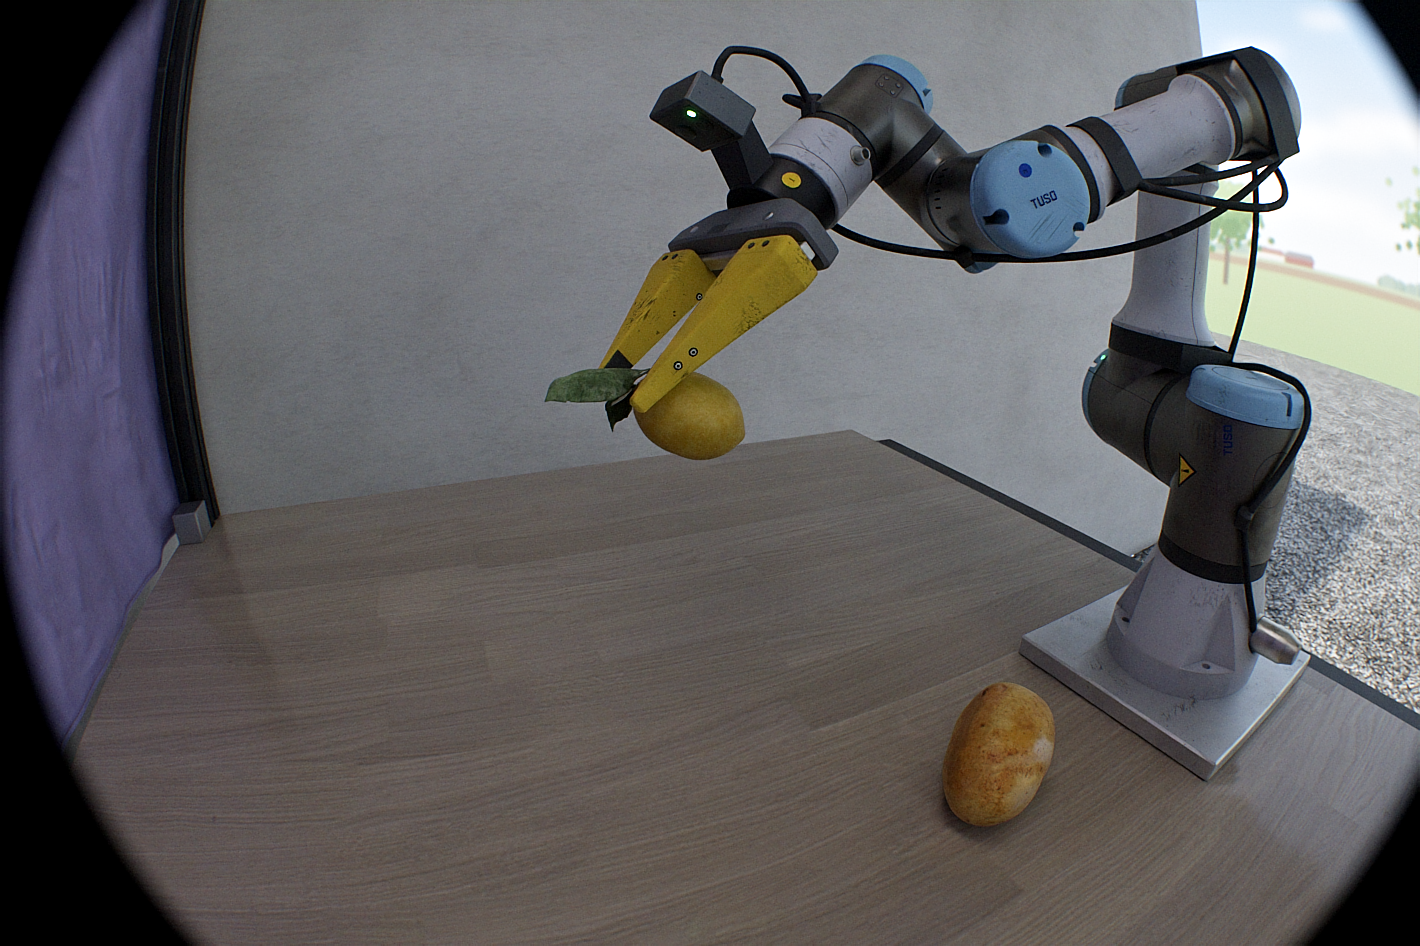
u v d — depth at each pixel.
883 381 1.519
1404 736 0.271
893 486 0.778
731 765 0.362
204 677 0.362
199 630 0.415
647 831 0.310
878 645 0.480
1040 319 1.705
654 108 0.358
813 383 1.437
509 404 1.166
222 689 0.356
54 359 0.306
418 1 0.865
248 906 0.200
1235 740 0.313
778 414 1.421
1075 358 1.819
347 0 0.803
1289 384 0.345
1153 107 0.313
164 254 0.490
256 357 0.926
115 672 0.330
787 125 1.240
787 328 1.372
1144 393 0.435
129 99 0.383
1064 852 0.279
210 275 0.843
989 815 0.284
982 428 1.710
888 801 0.332
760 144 0.369
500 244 1.077
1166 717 0.348
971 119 1.427
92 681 0.303
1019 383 1.731
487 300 1.096
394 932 0.218
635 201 1.160
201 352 0.870
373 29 0.847
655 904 0.263
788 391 1.416
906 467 0.839
